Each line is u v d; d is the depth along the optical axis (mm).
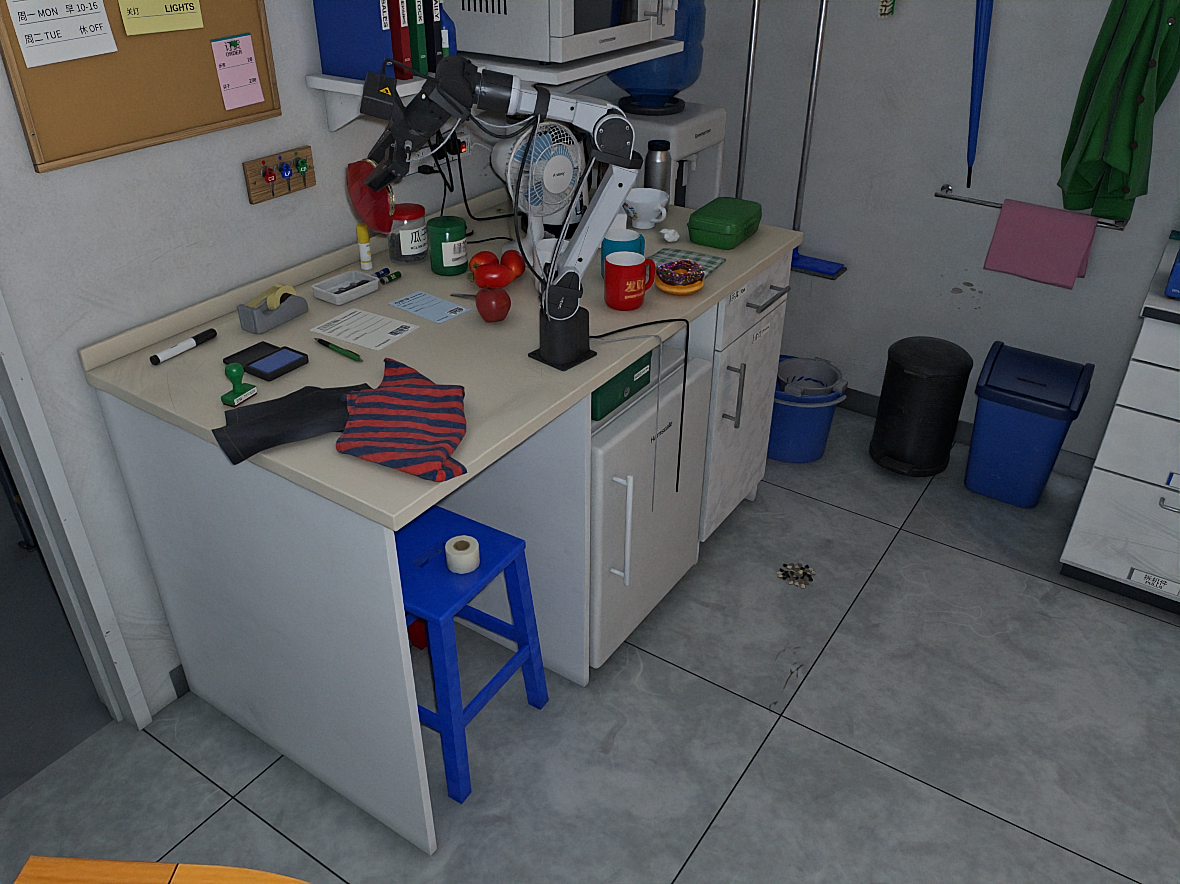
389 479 1316
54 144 1431
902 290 2820
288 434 1378
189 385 1548
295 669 1660
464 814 1765
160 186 1612
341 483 1307
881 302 2875
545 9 1806
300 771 1845
